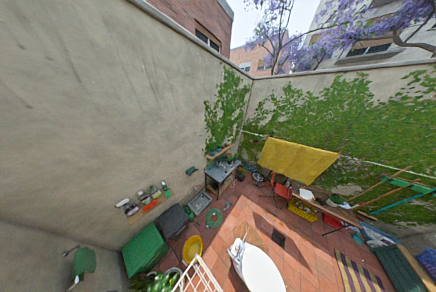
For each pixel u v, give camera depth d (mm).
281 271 1212
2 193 446
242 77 1613
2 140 402
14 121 406
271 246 1423
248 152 2765
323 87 1398
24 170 465
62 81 451
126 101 645
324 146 1614
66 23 409
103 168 690
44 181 521
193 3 2677
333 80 1317
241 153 2958
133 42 569
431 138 1057
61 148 521
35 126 444
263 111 2053
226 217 1750
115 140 680
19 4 338
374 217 1616
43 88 425
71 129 522
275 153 1465
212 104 1307
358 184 1576
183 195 1644
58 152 519
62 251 612
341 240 1535
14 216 493
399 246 1216
